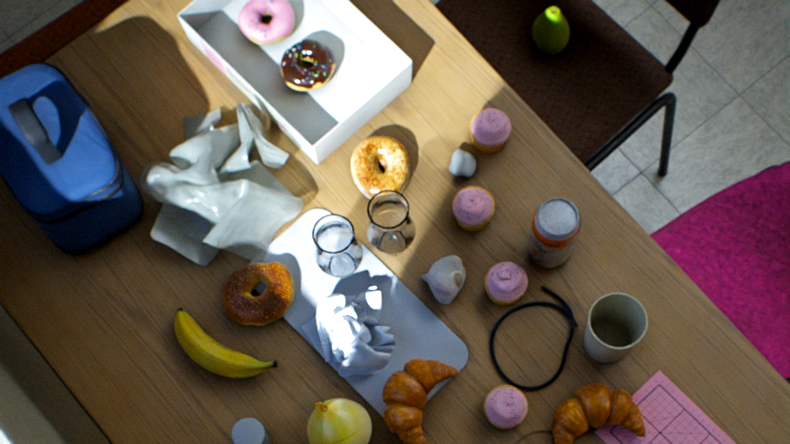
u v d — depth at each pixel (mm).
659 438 1408
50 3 2377
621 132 1838
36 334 1449
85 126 1349
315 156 1468
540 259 1426
